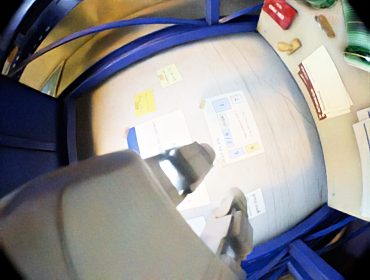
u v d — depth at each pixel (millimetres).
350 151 108
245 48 366
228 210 73
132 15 523
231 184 321
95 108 431
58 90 539
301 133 300
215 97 357
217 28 282
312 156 282
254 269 185
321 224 180
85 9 322
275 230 272
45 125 250
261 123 328
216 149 338
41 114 234
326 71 124
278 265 161
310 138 291
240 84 352
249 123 332
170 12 463
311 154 284
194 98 368
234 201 85
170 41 307
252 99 341
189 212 327
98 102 432
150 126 376
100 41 524
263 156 316
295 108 312
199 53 389
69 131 320
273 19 174
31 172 167
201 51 389
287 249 169
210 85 366
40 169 203
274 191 295
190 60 390
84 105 448
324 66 123
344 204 110
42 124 237
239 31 297
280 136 313
